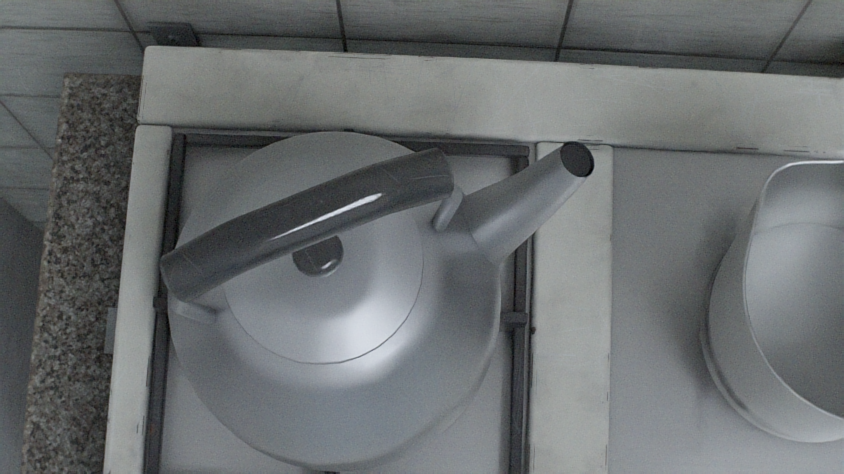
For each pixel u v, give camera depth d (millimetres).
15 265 1470
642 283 769
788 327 727
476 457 747
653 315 765
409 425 653
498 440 749
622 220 778
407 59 795
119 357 754
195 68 795
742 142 782
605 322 757
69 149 883
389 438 654
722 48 912
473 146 773
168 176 782
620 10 859
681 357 759
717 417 751
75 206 873
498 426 751
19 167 1296
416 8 874
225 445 749
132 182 779
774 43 897
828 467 743
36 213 1479
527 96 789
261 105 789
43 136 1191
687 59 936
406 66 794
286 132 792
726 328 660
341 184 529
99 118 888
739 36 889
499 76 792
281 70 794
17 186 1367
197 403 754
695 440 748
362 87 791
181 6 887
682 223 778
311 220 526
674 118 786
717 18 862
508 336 763
